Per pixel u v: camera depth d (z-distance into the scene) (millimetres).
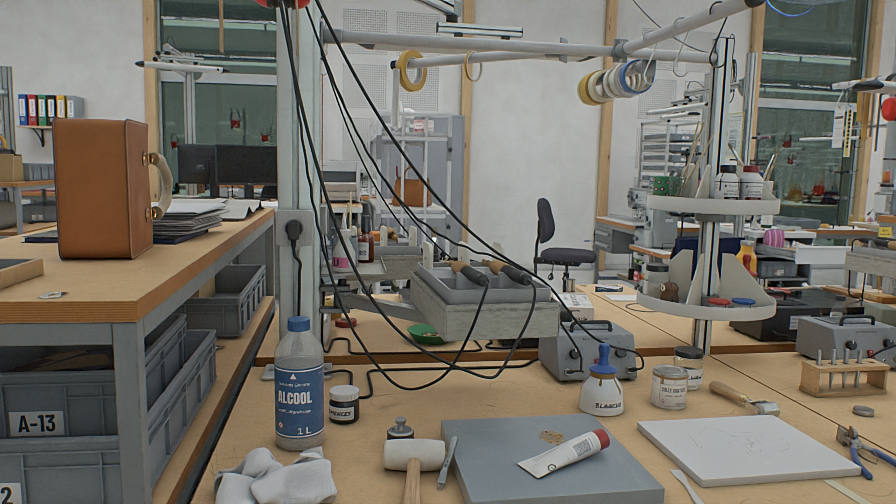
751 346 1897
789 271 4728
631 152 7899
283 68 1416
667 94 7886
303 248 1475
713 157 1732
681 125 7390
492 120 7569
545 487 965
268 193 5833
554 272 7776
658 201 1719
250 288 2035
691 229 5528
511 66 7521
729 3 1155
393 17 7233
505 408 1358
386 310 1518
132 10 6786
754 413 1356
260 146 4974
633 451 1163
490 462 1043
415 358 1734
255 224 1898
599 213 7836
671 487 1032
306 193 1460
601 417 1320
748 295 1734
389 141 5880
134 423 826
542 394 1447
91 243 1093
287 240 1428
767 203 1621
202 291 2146
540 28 7517
